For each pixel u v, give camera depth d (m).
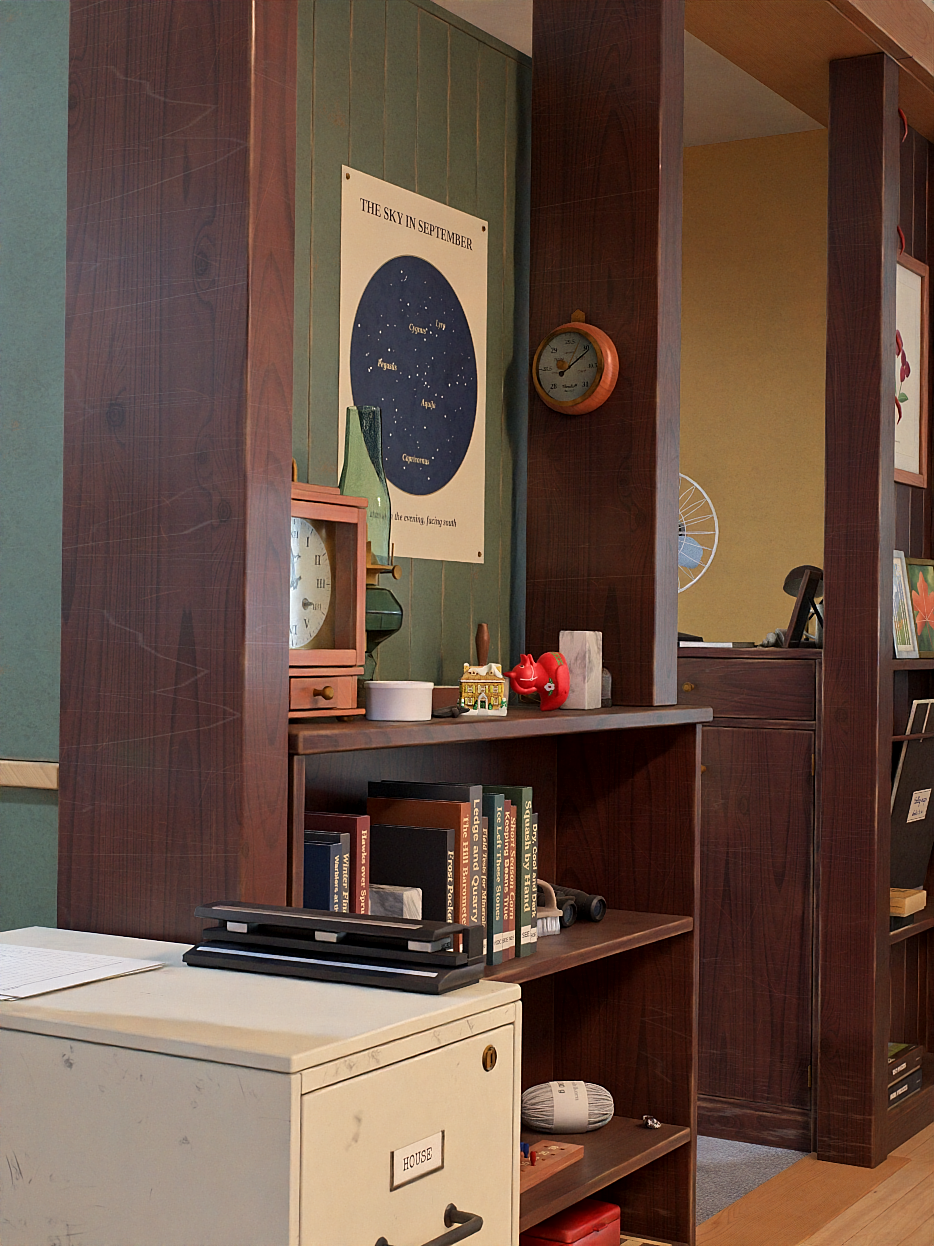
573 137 3.081
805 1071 3.884
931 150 4.439
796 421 5.059
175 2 2.087
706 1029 3.999
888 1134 3.873
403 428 2.856
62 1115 1.621
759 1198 3.545
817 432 5.028
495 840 2.589
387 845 2.541
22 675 2.275
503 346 3.122
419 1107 1.661
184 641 2.069
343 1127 1.559
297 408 2.623
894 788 4.012
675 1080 3.084
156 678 2.089
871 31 3.650
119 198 2.126
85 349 2.149
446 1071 1.700
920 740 4.060
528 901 2.671
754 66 3.881
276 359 2.072
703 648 4.015
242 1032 1.583
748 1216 3.433
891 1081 3.885
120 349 2.122
